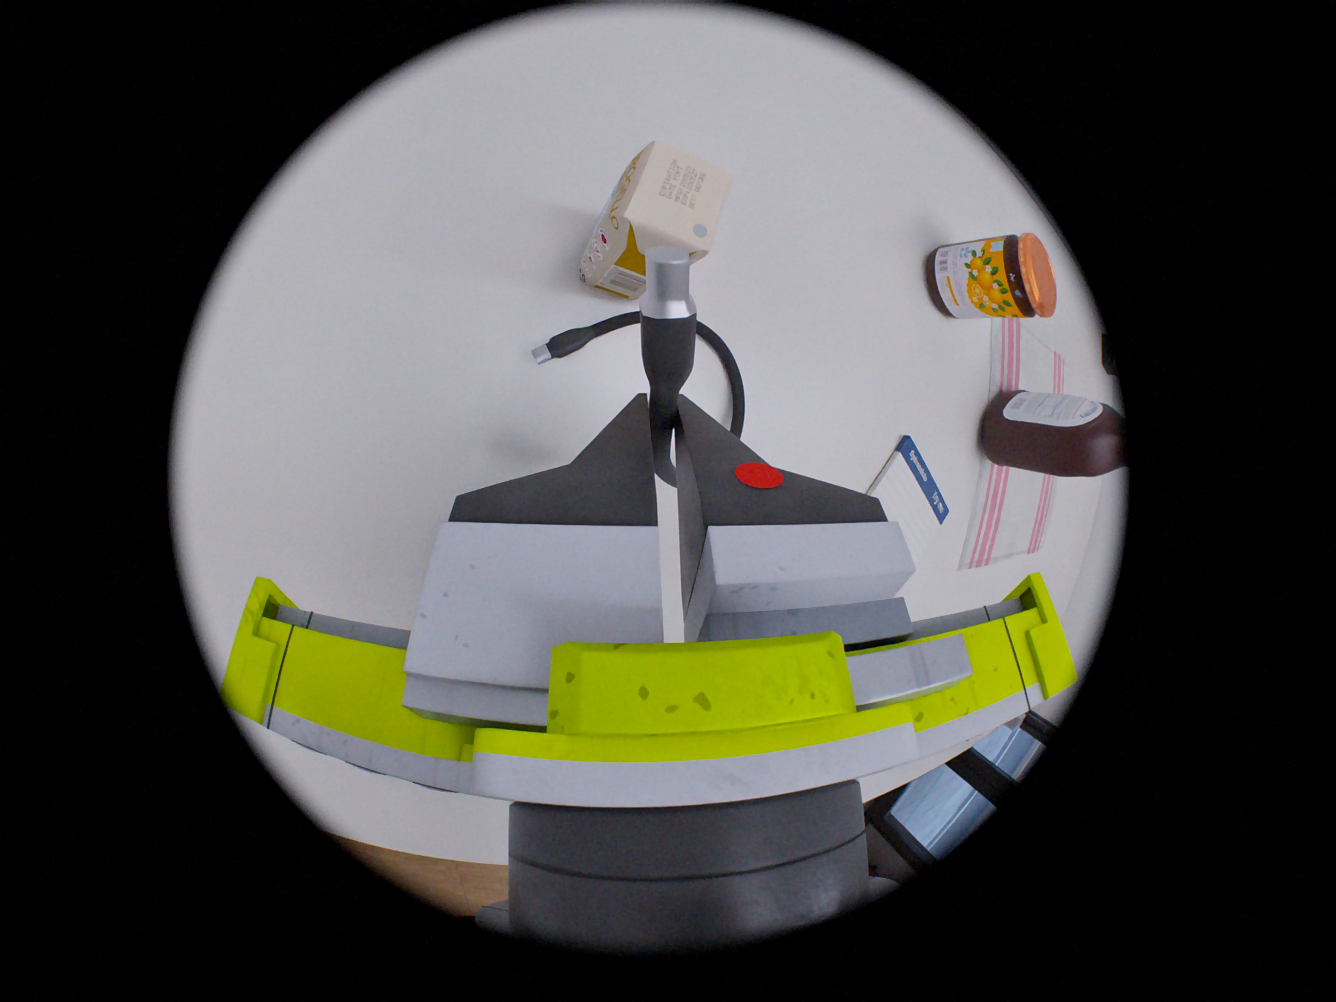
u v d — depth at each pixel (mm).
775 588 67
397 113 168
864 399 300
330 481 210
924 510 336
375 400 211
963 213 303
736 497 81
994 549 407
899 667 56
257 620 61
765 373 273
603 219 152
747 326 263
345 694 56
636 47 197
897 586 71
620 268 176
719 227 245
